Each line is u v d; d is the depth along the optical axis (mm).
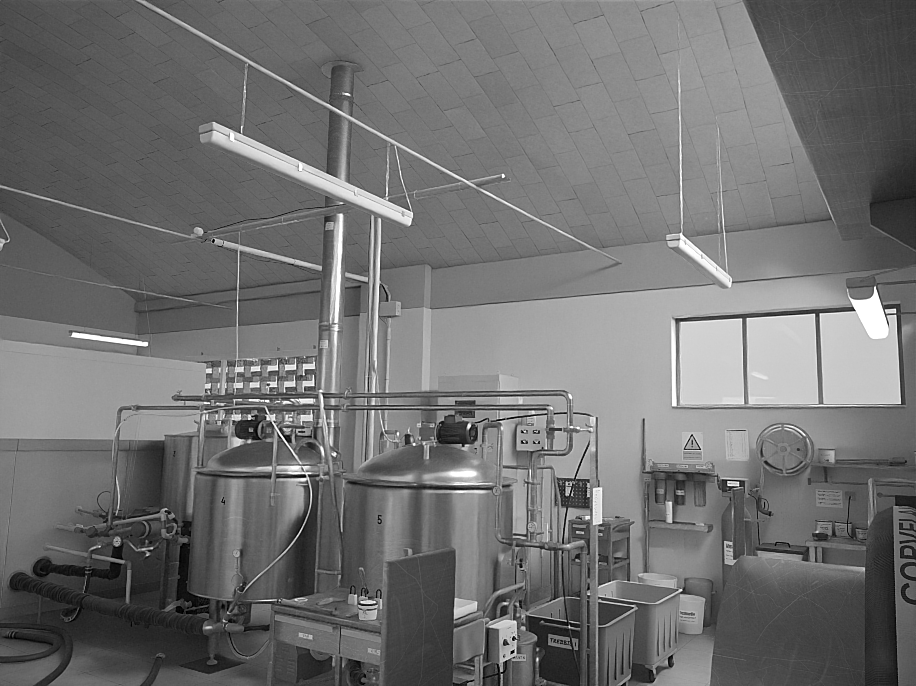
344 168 6220
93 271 11618
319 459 5751
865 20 267
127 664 5261
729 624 572
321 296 6096
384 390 9120
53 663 5243
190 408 6061
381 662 231
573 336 8009
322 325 6037
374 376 5597
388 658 231
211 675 5068
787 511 6665
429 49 6018
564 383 8000
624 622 4758
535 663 4347
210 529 5375
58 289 11131
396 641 235
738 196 6818
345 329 9801
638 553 7345
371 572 4521
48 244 11036
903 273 6400
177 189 8938
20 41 6631
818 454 6586
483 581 4545
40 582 6309
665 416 7365
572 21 5494
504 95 6369
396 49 6080
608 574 6884
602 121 6415
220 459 5575
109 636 5957
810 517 6560
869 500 5049
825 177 424
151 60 6689
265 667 5268
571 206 7521
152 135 7934
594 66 5872
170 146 8082
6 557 6460
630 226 7544
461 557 4481
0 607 6401
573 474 7817
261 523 5307
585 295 7978
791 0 256
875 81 311
